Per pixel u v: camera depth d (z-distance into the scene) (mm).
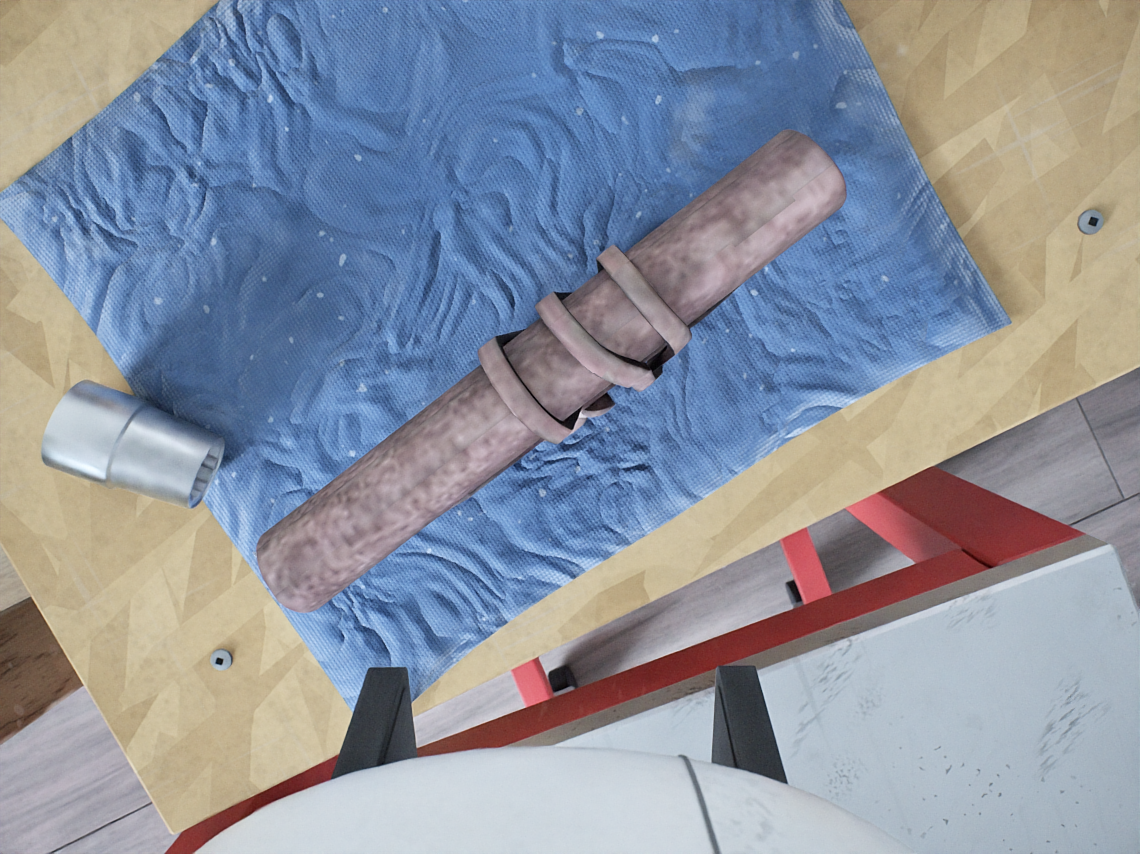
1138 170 282
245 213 293
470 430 134
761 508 299
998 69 280
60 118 294
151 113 290
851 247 286
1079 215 284
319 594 141
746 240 129
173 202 294
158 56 290
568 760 66
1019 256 286
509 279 292
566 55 283
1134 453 1119
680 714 297
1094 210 283
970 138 283
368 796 64
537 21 282
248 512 305
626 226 288
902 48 280
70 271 298
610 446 297
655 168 286
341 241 293
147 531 309
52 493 309
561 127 285
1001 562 303
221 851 66
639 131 284
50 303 302
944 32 279
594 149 286
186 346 299
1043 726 292
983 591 288
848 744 295
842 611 318
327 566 138
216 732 317
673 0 279
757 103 282
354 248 293
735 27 280
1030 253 286
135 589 312
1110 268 286
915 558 405
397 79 286
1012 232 286
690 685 304
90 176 294
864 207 284
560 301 136
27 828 1244
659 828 59
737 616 1166
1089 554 285
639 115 284
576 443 297
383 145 288
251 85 288
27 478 309
